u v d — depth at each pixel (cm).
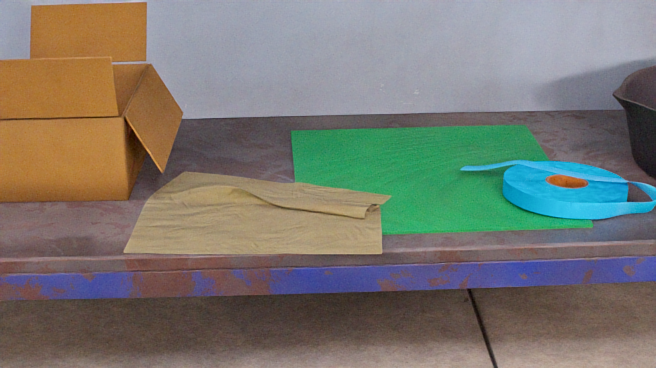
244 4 211.5
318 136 202.3
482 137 201.1
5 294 158.3
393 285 160.4
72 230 166.6
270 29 213.2
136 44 201.1
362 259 159.2
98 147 174.2
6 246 161.5
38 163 174.8
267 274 159.1
